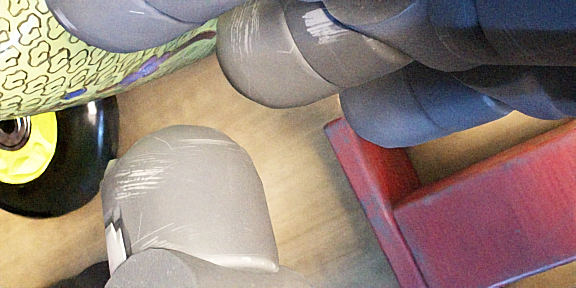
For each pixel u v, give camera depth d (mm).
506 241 217
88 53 168
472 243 221
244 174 126
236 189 123
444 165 256
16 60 161
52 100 179
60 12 98
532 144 216
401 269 229
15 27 157
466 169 238
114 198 126
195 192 120
